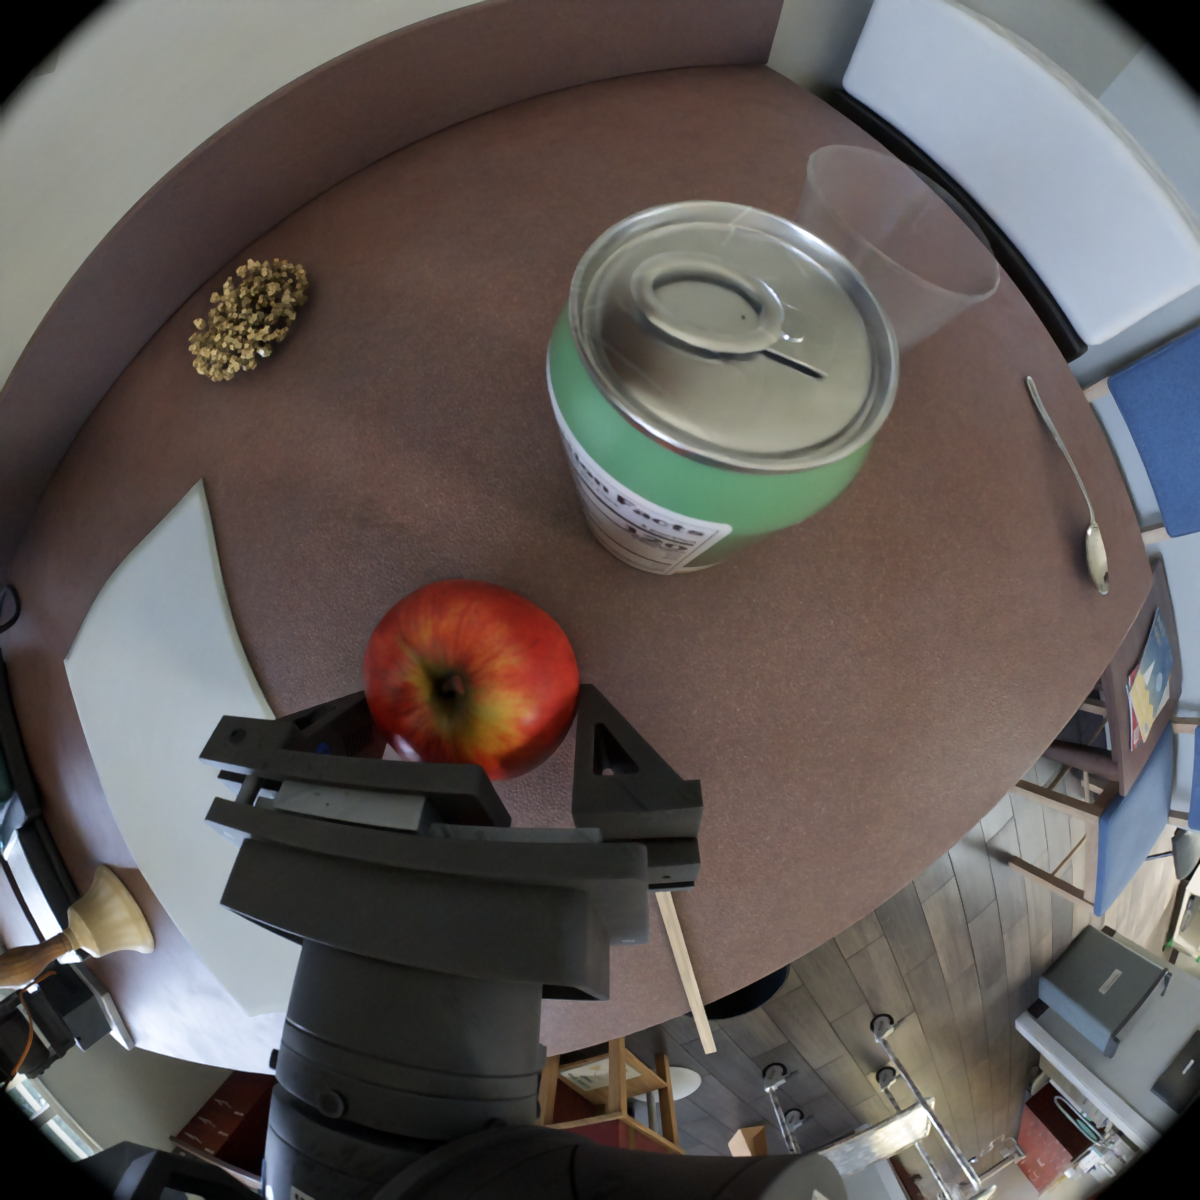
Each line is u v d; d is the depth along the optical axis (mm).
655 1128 755
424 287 181
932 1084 929
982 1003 964
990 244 219
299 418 178
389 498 175
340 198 187
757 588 171
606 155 185
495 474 175
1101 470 172
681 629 171
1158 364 357
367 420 177
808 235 60
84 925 112
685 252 60
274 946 163
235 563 175
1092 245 129
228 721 97
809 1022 991
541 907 66
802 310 62
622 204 182
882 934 1008
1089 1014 550
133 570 175
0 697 154
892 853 164
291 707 171
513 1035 59
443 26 107
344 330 180
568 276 180
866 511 172
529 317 179
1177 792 564
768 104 189
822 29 154
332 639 172
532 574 173
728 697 169
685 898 165
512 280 180
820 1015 992
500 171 185
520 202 183
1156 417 419
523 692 113
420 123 174
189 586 173
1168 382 351
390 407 177
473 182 185
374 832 74
